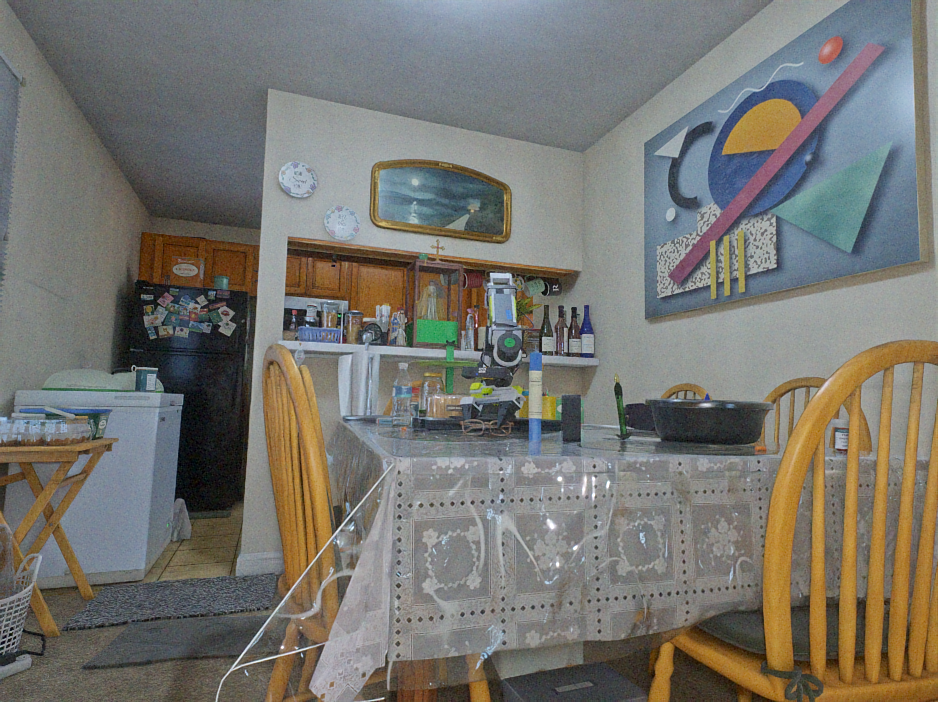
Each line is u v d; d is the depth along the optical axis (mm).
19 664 1717
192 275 4246
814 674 814
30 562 2240
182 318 4085
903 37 1683
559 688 1420
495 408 1698
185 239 4683
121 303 4120
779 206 2044
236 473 4134
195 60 2633
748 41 2276
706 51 2476
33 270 2637
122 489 2525
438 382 2741
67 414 2220
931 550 839
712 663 899
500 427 1316
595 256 3259
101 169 3529
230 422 4140
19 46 2420
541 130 3193
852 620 807
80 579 2300
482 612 822
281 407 1107
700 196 2425
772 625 790
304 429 928
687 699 1619
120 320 4119
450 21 2312
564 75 2664
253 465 2670
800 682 779
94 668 1731
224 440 4117
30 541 2400
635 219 2912
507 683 1437
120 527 2512
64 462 2022
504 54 2516
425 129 3115
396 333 2806
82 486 2476
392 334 2822
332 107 2944
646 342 2769
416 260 2846
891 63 1709
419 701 823
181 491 3996
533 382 1256
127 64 2687
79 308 3262
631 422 2344
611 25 2317
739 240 2208
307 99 2903
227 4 2258
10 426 1970
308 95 2893
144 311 4008
